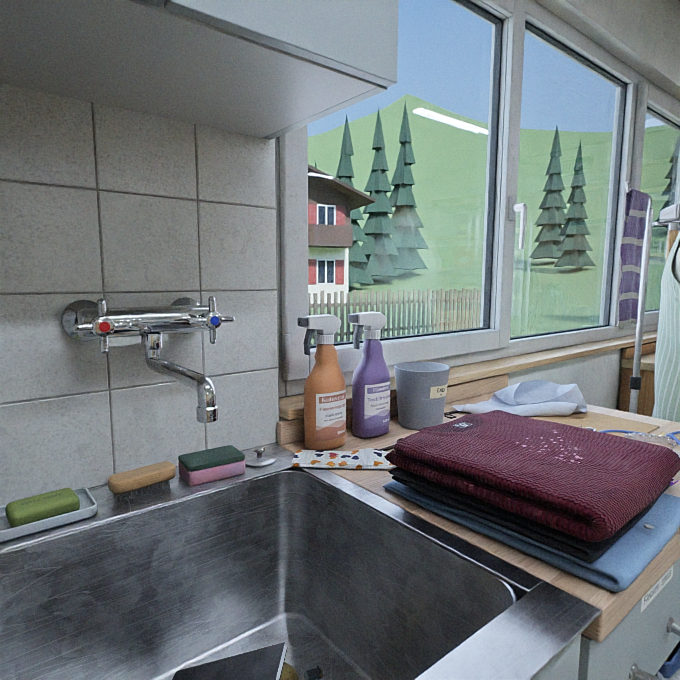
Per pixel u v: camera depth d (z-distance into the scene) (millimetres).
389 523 658
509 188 1413
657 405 1189
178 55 539
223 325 849
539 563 548
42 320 676
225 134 816
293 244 963
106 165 707
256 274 880
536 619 458
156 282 769
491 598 536
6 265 643
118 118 710
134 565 672
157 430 794
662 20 1895
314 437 892
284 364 975
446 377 1025
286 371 975
